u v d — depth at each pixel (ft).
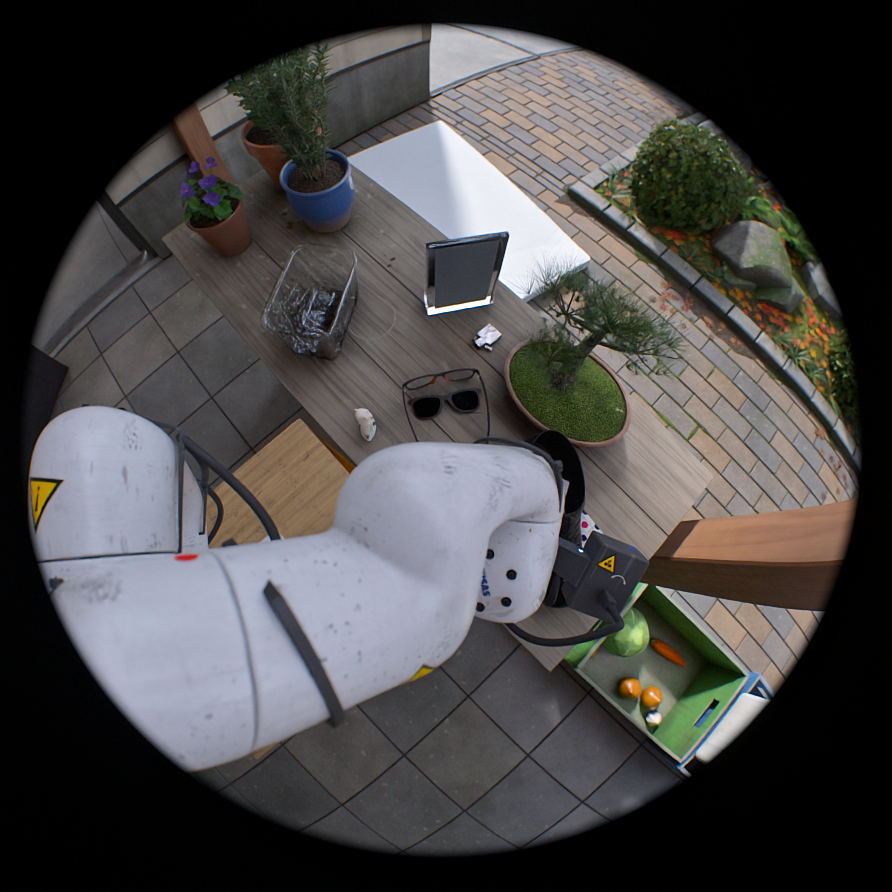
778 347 4.936
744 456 4.633
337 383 2.168
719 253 5.233
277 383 4.760
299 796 3.487
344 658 0.412
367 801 3.506
